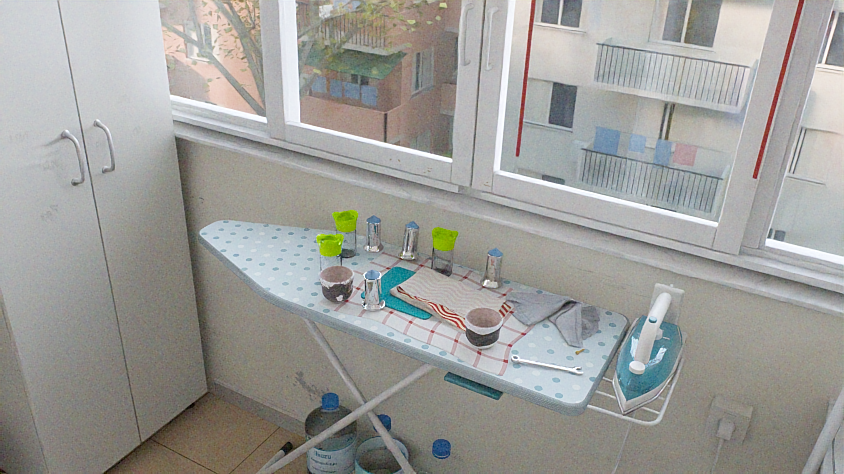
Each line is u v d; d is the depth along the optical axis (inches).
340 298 61.95
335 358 73.92
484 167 67.20
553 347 58.44
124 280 82.14
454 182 69.47
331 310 61.94
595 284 66.44
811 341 58.72
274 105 76.69
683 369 65.45
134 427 89.67
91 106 72.41
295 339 90.21
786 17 50.48
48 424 77.85
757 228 58.48
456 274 67.87
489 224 69.50
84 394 81.24
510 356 57.20
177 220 87.06
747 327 60.93
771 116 37.63
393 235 75.86
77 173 73.00
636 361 52.72
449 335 59.34
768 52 51.91
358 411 73.36
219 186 85.96
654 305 55.34
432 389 81.99
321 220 80.05
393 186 72.00
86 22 69.46
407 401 84.77
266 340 93.10
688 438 68.06
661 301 55.52
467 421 81.29
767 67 52.33
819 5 50.31
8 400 77.84
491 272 65.33
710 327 62.57
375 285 60.87
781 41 51.23
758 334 60.69
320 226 80.48
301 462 92.97
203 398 102.94
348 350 86.26
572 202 64.23
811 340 58.69
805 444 62.50
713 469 65.63
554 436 75.97
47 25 66.03
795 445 63.00
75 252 75.26
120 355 84.54
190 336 94.53
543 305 62.93
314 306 62.39
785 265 57.98
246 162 82.18
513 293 64.52
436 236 65.73
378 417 81.97
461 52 62.01
